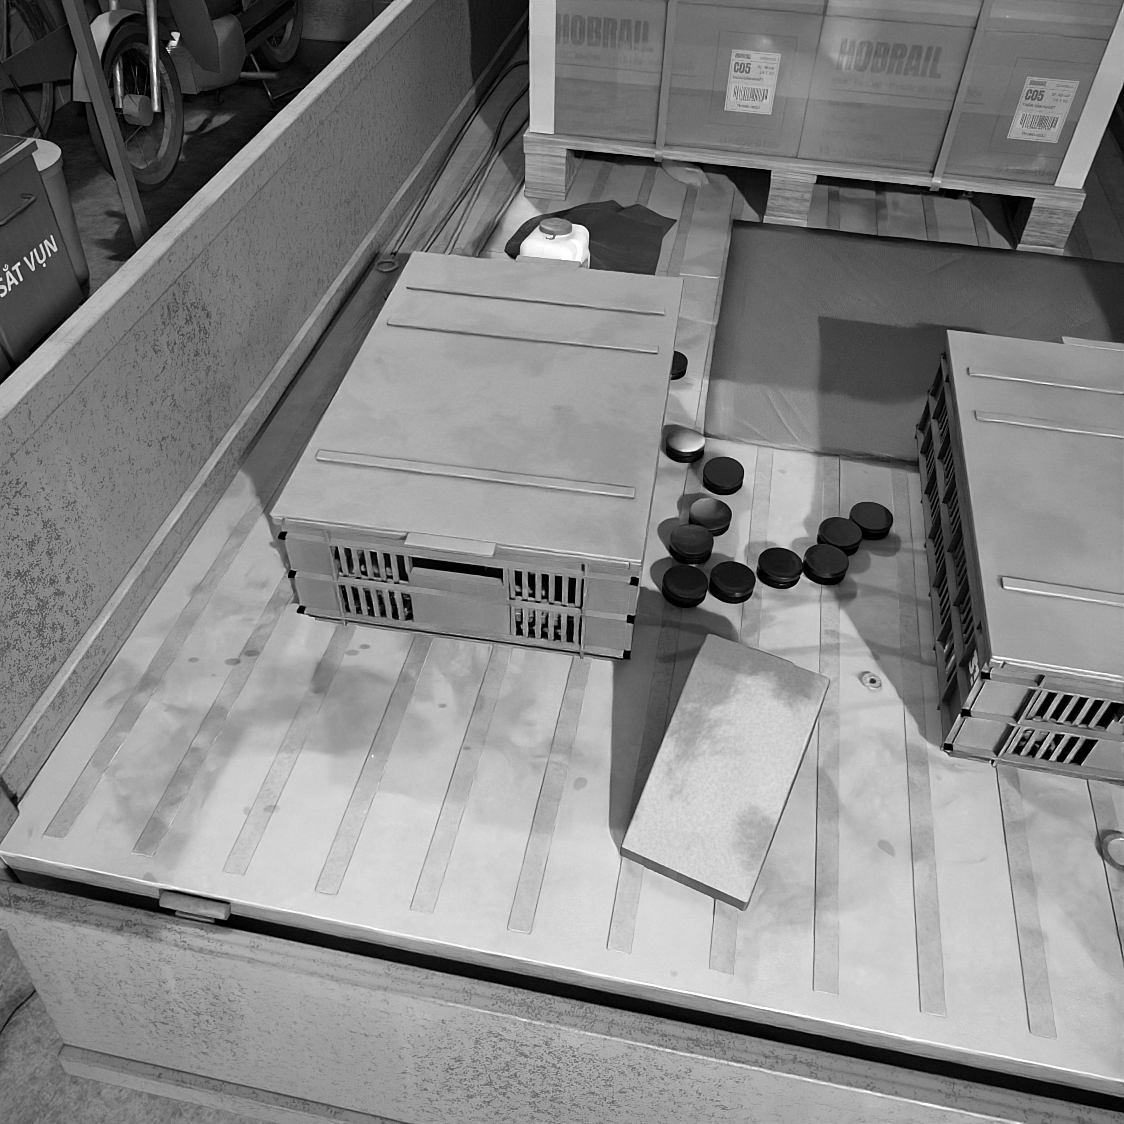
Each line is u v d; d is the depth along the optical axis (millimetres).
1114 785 1117
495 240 1972
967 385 1317
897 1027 927
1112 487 1177
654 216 2051
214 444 1422
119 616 1222
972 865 1044
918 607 1302
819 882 1025
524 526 1108
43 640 1104
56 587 1113
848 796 1100
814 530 1401
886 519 1382
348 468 1171
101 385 1138
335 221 1727
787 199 2004
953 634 1147
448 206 2067
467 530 1101
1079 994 952
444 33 2153
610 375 1316
